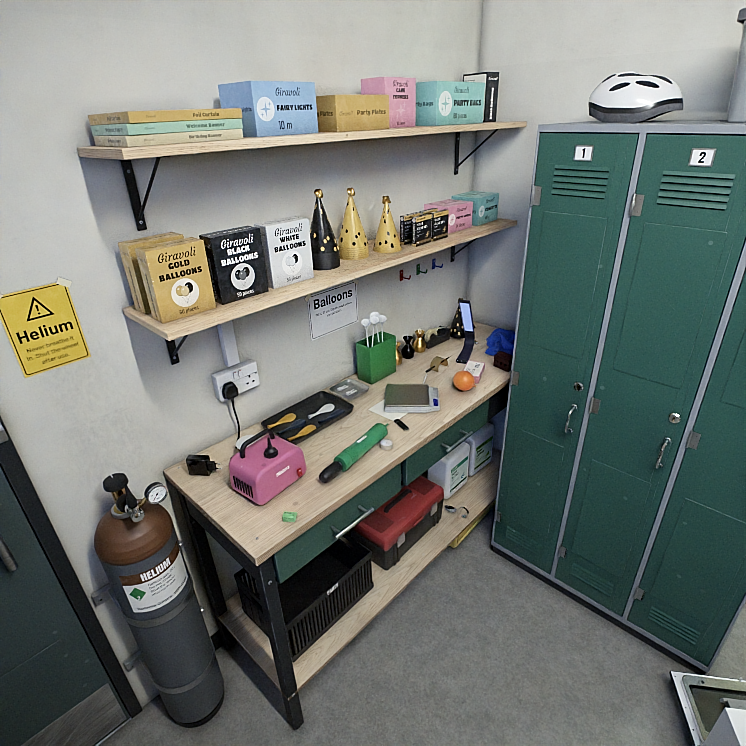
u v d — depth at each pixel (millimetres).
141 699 1699
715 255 1237
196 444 1544
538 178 1484
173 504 1549
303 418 1702
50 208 1068
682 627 1701
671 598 1689
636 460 1598
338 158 1604
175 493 1542
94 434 1296
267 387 1685
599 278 1467
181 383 1439
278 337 1653
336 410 1731
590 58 1695
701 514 1508
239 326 1526
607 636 1896
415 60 1715
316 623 1657
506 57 1890
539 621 1964
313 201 1584
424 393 1773
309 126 1271
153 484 1231
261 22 1279
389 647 1889
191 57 1182
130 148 918
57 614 1362
